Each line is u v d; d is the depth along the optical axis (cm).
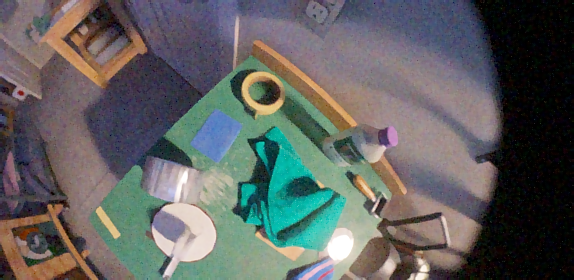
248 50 45.9
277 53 35.7
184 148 34.3
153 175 22.2
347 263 24.2
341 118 31.7
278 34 32.8
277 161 30.2
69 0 63.1
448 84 7.9
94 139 122.0
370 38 17.1
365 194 28.4
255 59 41.0
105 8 135.6
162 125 125.5
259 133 35.2
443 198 12.6
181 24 63.1
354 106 29.7
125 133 123.7
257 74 36.8
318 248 26.2
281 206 26.8
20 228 38.5
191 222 29.4
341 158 28.5
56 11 60.4
